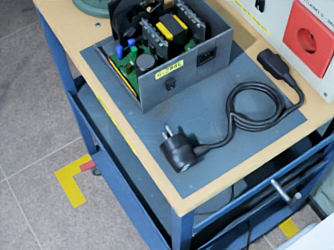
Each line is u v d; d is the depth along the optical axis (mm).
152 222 866
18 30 1771
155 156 583
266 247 1314
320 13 540
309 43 606
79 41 687
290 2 582
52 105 1581
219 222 894
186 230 655
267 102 623
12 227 1352
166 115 614
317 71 598
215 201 917
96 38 689
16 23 1791
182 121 609
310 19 555
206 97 628
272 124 598
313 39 594
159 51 631
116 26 627
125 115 615
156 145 591
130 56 655
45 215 1373
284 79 632
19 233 1343
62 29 701
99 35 692
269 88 616
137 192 929
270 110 616
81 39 689
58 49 905
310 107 621
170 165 576
